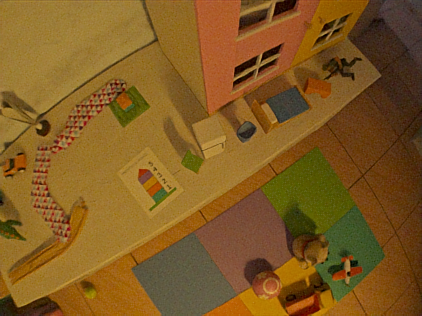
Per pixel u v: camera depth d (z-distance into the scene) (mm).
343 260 944
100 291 966
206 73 384
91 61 572
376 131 1160
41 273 467
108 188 529
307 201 1067
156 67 615
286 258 999
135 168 540
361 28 1224
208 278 983
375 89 1234
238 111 574
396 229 1010
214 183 529
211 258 1009
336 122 1177
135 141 559
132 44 617
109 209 516
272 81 595
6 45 333
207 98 475
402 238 992
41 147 553
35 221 505
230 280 979
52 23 387
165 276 987
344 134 1158
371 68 610
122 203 519
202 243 1028
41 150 550
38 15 342
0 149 559
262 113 508
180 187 526
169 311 939
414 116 1185
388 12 1460
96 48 544
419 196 1049
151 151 550
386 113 1190
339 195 1068
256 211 1062
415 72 1282
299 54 542
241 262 1001
